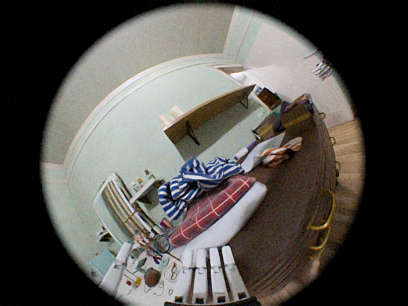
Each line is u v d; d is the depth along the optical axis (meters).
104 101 0.478
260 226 0.094
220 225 0.125
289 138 0.203
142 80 0.609
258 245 0.069
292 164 0.130
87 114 0.377
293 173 0.114
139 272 0.154
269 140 0.352
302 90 0.451
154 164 0.513
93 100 0.345
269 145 0.311
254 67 0.750
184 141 0.557
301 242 0.062
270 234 0.070
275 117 0.465
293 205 0.074
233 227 0.115
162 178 0.491
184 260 0.062
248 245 0.079
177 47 0.485
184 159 0.540
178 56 0.637
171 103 0.591
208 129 0.589
